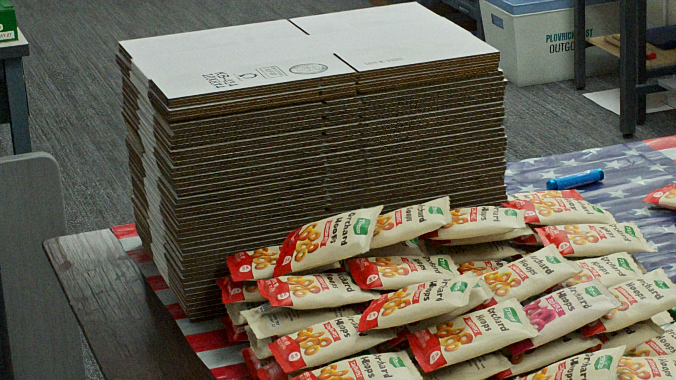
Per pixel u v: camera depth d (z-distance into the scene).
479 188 2.347
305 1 7.912
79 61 7.123
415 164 2.305
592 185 2.685
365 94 2.253
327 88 2.219
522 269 2.061
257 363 2.092
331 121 2.245
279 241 2.271
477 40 2.343
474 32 7.155
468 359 1.910
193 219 2.225
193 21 7.668
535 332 1.918
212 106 2.174
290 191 2.260
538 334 1.910
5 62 3.976
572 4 6.362
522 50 6.368
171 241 2.298
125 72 2.394
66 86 6.773
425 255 2.218
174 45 2.407
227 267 2.266
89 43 7.397
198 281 2.255
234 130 2.208
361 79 2.235
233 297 2.159
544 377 1.808
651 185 2.670
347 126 2.256
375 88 2.245
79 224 5.288
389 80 2.244
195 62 2.314
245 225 2.253
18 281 3.930
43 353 3.987
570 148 5.717
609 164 2.774
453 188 2.332
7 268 3.915
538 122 6.003
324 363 1.971
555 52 6.417
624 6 5.624
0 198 3.874
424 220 2.142
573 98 6.249
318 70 2.243
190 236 2.235
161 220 2.342
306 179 2.259
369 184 2.291
